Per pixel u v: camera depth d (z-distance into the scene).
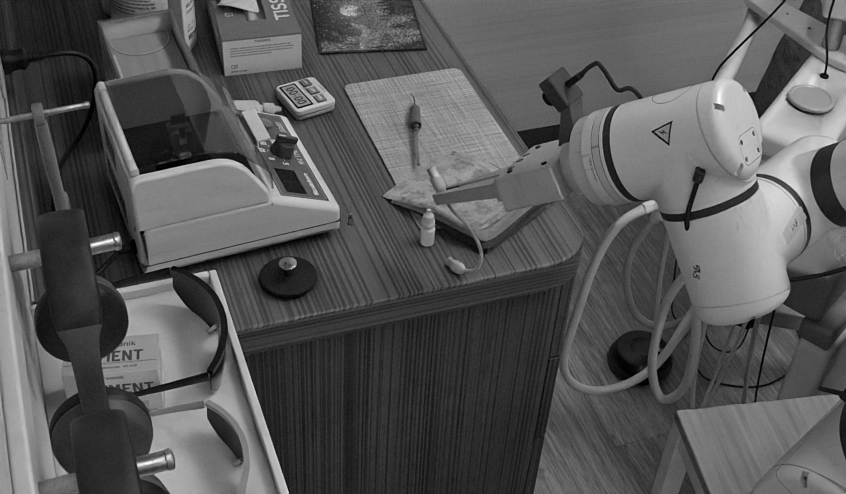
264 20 1.654
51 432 0.795
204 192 1.263
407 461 1.596
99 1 1.793
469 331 1.457
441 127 1.574
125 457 0.626
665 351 2.269
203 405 1.001
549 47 2.843
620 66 2.966
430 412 1.540
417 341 1.435
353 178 1.482
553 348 1.545
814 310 1.830
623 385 2.298
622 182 1.108
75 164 1.474
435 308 1.353
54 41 1.697
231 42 1.613
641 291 2.700
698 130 1.039
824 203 1.120
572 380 2.234
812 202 1.129
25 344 0.941
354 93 1.626
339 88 1.638
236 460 0.999
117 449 0.629
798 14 2.244
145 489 0.739
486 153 1.535
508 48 2.800
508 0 2.705
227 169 1.256
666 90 3.080
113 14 1.635
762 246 1.085
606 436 2.360
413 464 1.605
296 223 1.350
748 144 1.066
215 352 1.095
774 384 2.495
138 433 0.801
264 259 1.356
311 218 1.354
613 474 2.286
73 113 1.559
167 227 1.274
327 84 1.644
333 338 1.377
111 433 0.640
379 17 1.790
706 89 1.051
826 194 1.113
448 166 1.492
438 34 1.766
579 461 2.307
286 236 1.356
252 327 1.271
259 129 1.355
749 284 1.086
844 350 1.959
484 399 1.563
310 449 1.503
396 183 1.475
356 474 1.574
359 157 1.517
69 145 1.504
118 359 1.000
